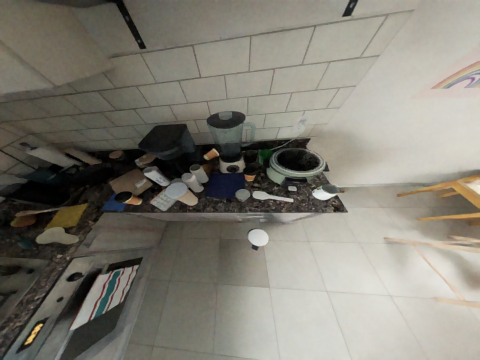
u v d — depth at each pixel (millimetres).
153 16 362
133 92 558
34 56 280
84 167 939
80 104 616
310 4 337
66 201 725
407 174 1206
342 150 896
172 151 519
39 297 458
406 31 378
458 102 568
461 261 990
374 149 879
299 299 948
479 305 732
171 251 1261
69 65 339
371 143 824
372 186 1476
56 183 811
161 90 548
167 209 623
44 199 647
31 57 276
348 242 1153
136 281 873
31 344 434
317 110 619
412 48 411
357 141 810
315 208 550
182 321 938
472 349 740
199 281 1081
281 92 545
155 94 564
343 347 791
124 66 472
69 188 804
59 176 815
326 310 899
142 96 574
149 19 367
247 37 397
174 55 440
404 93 538
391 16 353
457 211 1223
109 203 687
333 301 923
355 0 328
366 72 473
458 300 798
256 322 897
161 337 898
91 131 779
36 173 723
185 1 337
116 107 626
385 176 1254
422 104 580
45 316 468
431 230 1144
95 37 403
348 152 916
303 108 611
